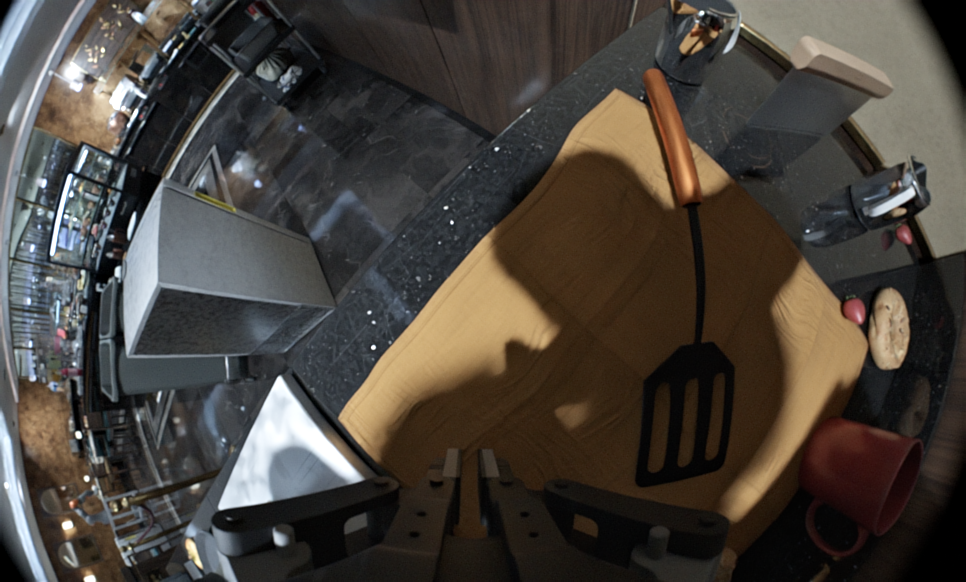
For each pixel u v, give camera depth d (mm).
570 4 335
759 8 121
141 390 662
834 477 63
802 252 137
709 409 144
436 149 1282
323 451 195
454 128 1280
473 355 197
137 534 1248
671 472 144
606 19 316
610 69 207
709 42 127
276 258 1013
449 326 204
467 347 199
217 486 249
